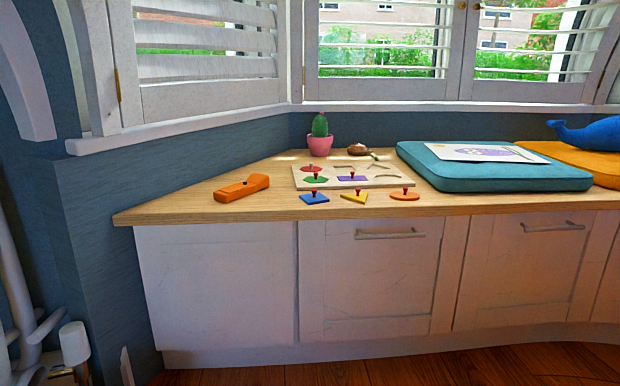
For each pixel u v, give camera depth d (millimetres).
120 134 699
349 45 1154
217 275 800
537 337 999
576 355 968
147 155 776
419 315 894
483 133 1348
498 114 1330
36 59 594
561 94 1286
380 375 904
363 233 804
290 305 845
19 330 691
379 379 891
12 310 677
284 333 869
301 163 1098
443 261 847
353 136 1305
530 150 1115
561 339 1009
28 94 591
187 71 797
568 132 1086
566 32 1211
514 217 828
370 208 764
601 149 1059
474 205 785
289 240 792
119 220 719
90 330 722
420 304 891
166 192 838
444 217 810
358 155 1194
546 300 931
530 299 924
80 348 692
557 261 894
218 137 964
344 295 861
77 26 590
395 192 831
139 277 804
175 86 765
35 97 599
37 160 628
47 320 702
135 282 796
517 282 901
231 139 1012
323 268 822
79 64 669
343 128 1292
